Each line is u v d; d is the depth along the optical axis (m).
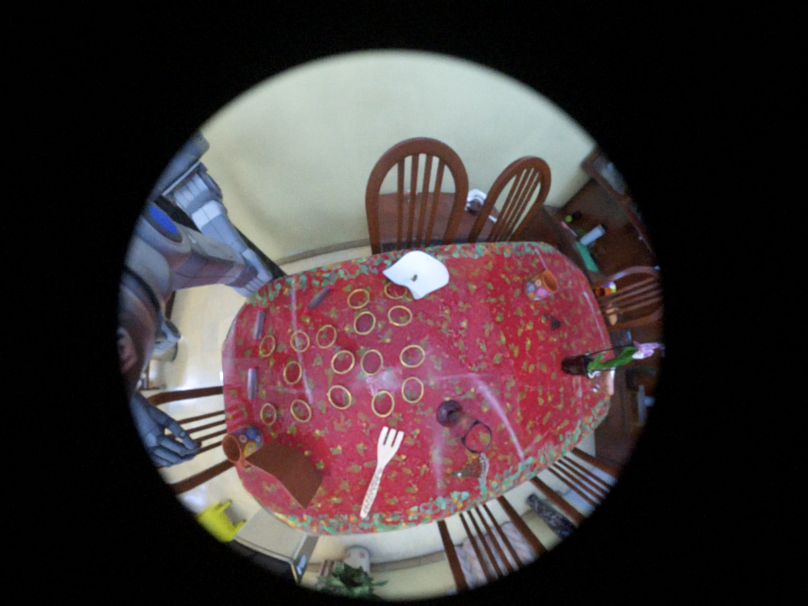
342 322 0.404
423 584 0.429
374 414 0.348
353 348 0.387
